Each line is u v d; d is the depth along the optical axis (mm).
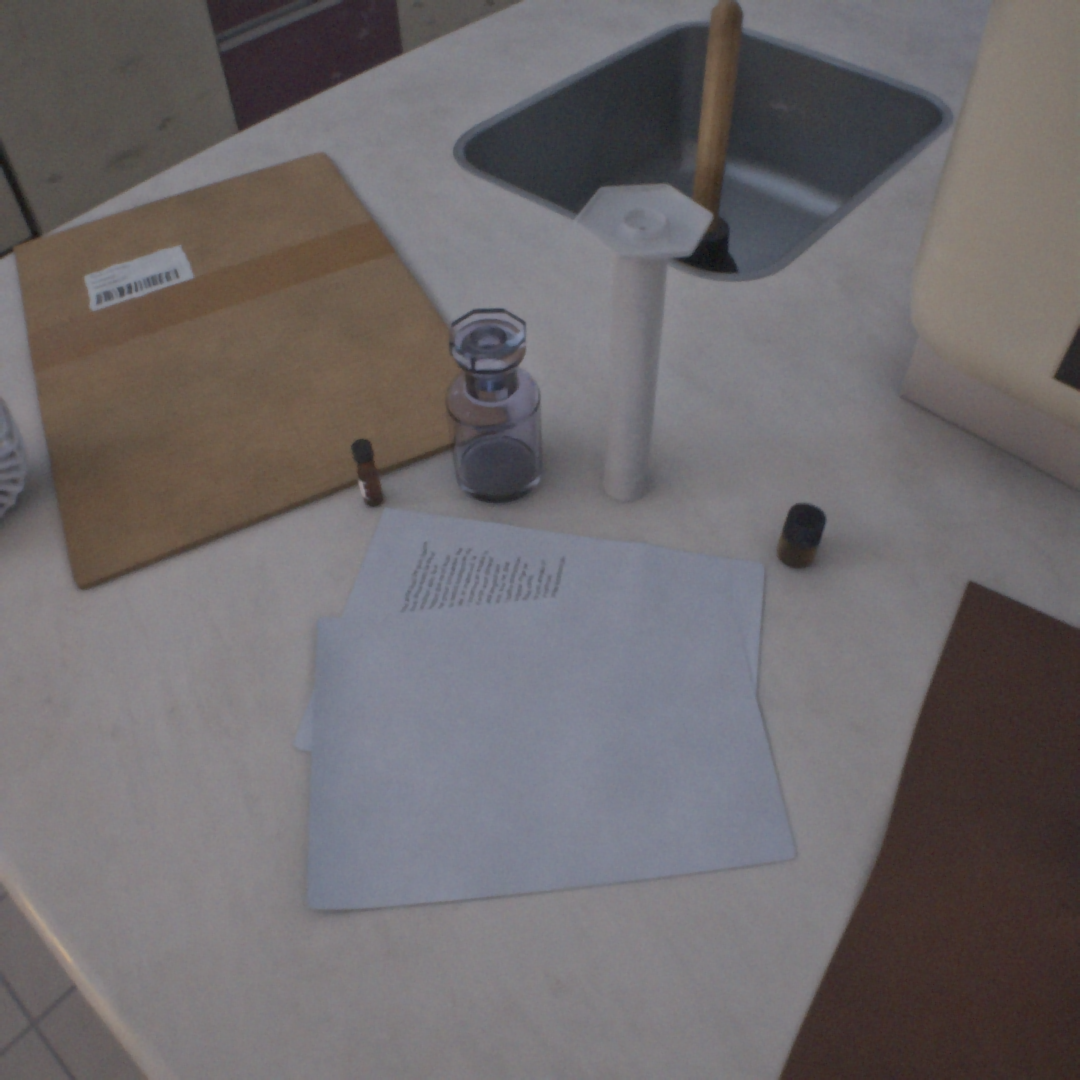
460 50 890
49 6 1836
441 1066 340
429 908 379
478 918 376
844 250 666
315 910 378
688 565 487
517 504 516
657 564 487
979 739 420
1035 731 422
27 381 591
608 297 631
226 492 519
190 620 471
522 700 439
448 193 719
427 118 799
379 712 435
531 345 601
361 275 644
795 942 367
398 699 439
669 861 389
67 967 365
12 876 386
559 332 609
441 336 601
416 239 679
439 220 695
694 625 463
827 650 454
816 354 593
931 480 524
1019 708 430
